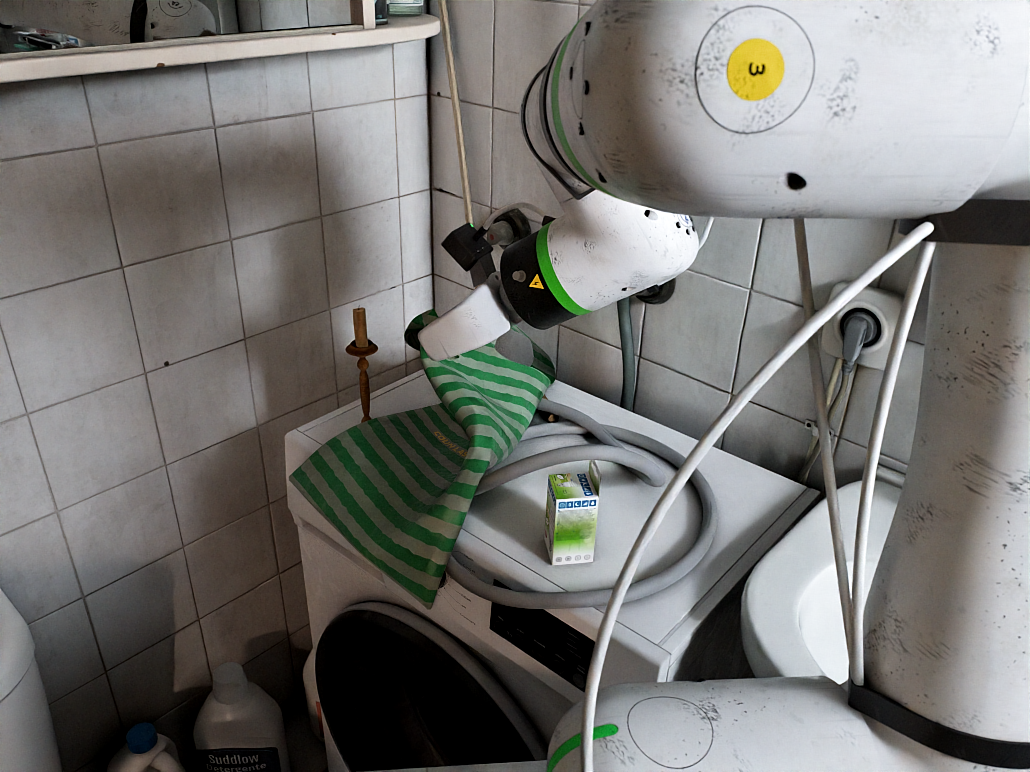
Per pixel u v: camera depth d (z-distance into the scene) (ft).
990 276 1.323
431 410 3.792
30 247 3.180
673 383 3.918
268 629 4.882
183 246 3.637
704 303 3.645
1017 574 1.398
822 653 2.789
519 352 4.572
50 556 3.696
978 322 1.353
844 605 1.601
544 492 3.388
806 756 1.521
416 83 4.258
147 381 3.746
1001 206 1.260
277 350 4.213
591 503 2.892
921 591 1.495
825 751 1.529
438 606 3.323
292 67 3.717
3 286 3.159
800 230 1.590
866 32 1.092
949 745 1.478
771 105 1.107
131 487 3.875
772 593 2.729
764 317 3.468
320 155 3.988
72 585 3.829
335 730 4.144
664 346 3.877
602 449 2.881
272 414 4.336
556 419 3.839
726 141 1.131
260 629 4.834
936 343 1.446
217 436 4.127
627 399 4.024
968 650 1.442
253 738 4.451
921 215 1.305
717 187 1.195
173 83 3.357
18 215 3.109
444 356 2.895
